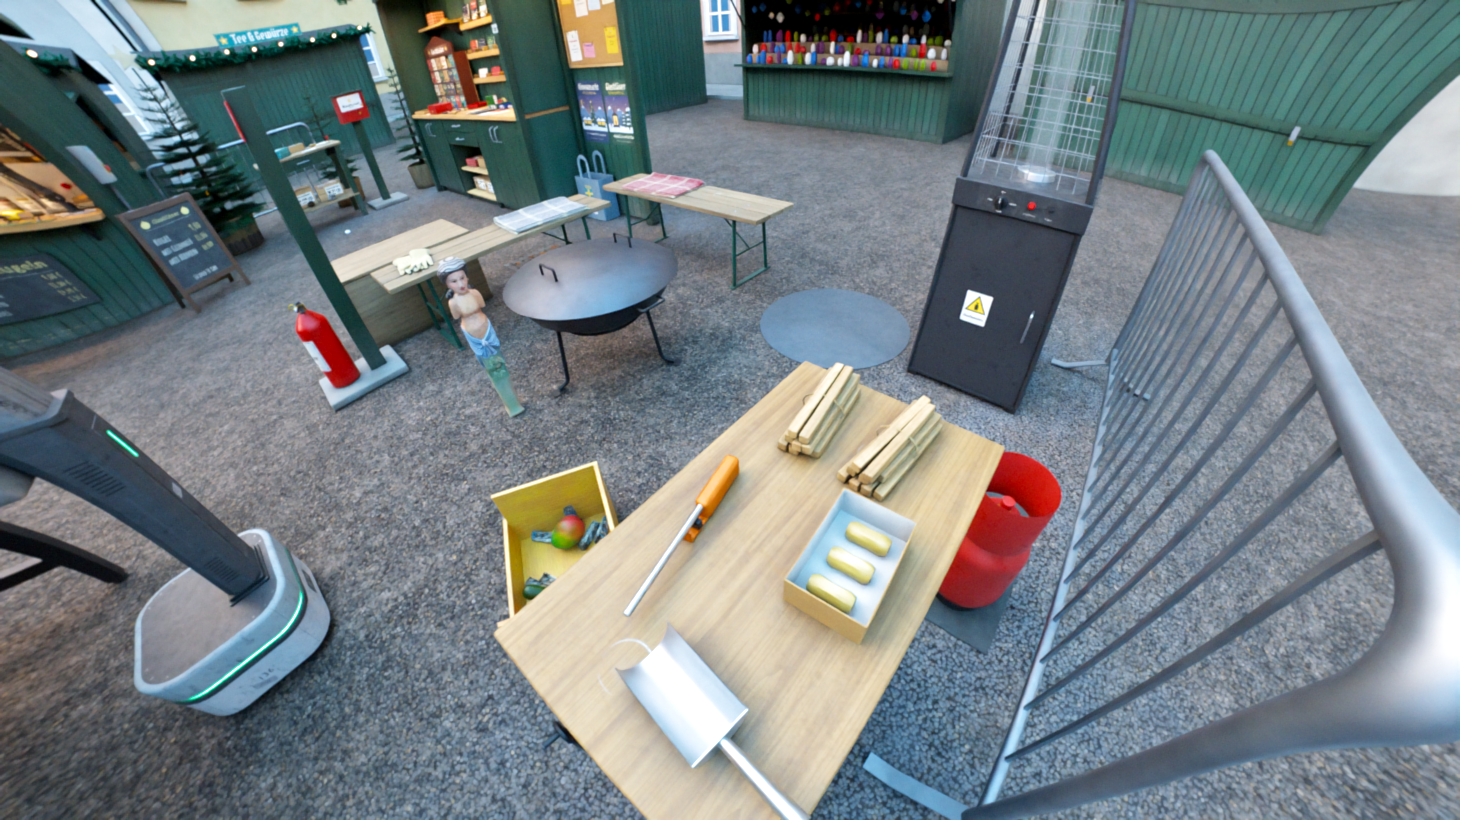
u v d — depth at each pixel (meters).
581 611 0.511
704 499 0.590
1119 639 0.638
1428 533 0.231
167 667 0.879
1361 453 0.296
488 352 1.776
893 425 0.657
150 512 0.825
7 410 0.637
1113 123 1.445
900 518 0.543
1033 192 1.421
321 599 1.259
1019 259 1.568
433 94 4.753
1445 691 0.203
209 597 1.033
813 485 0.642
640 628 0.495
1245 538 0.438
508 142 3.653
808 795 0.367
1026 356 1.722
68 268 2.794
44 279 2.725
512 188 4.024
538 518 1.462
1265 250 0.630
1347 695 0.229
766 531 0.588
